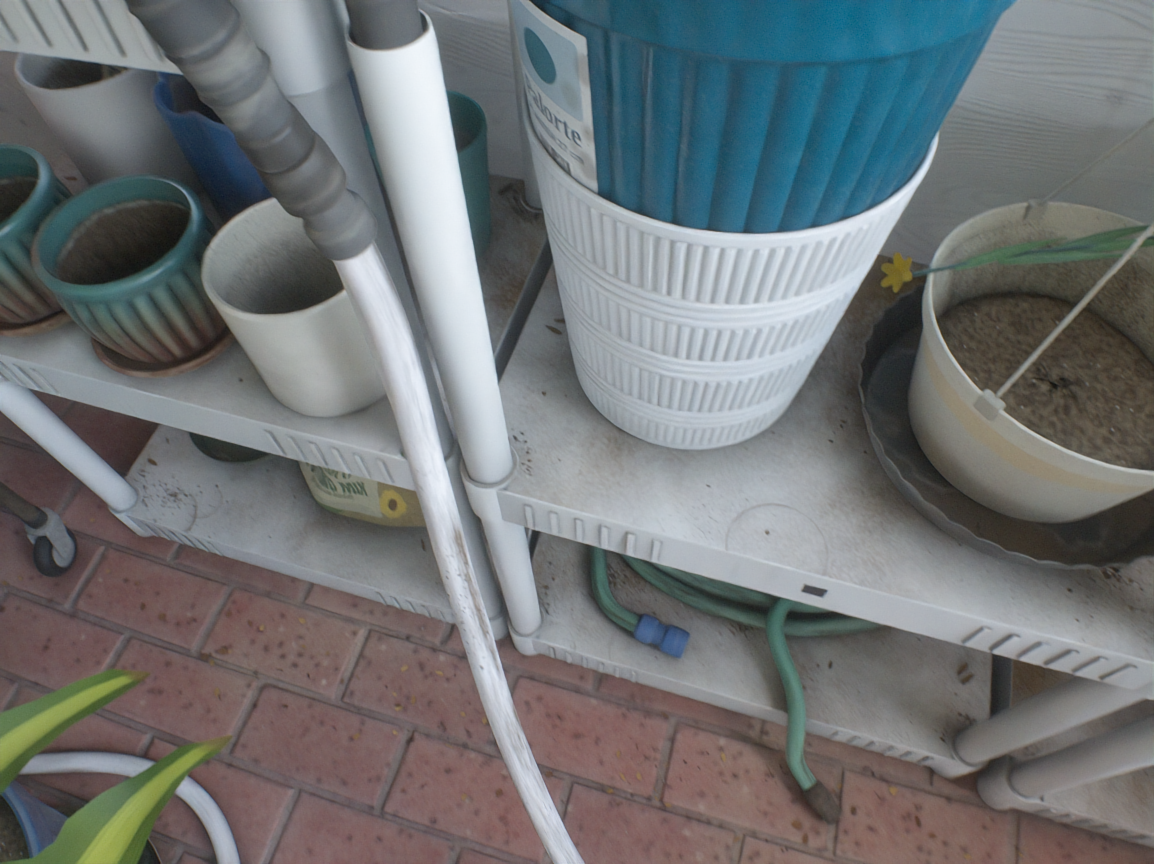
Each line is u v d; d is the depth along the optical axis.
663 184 0.382
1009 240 0.604
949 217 0.782
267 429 0.659
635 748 0.954
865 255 0.452
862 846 0.889
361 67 0.313
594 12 0.315
